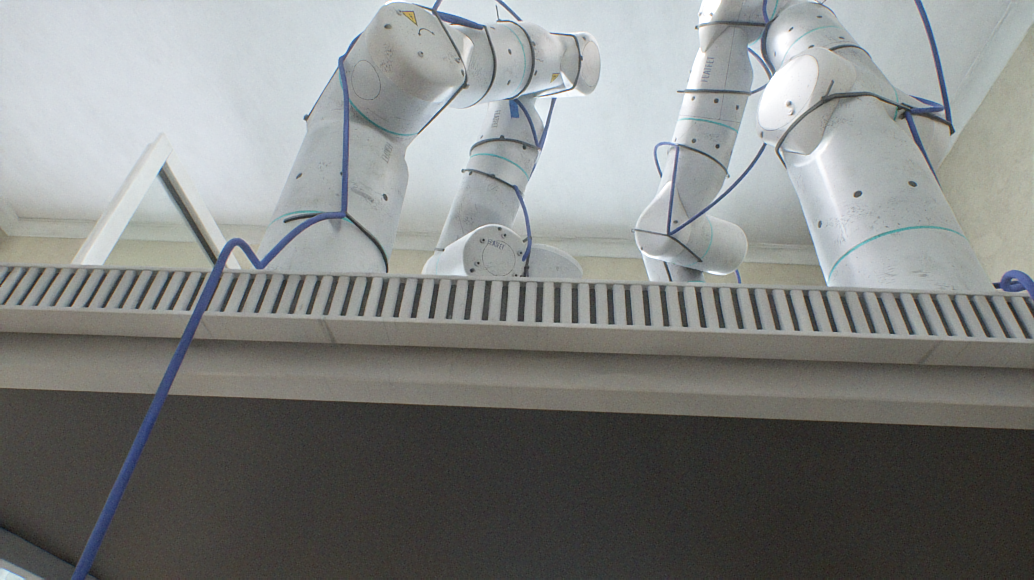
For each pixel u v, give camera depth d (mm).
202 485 739
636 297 454
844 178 643
